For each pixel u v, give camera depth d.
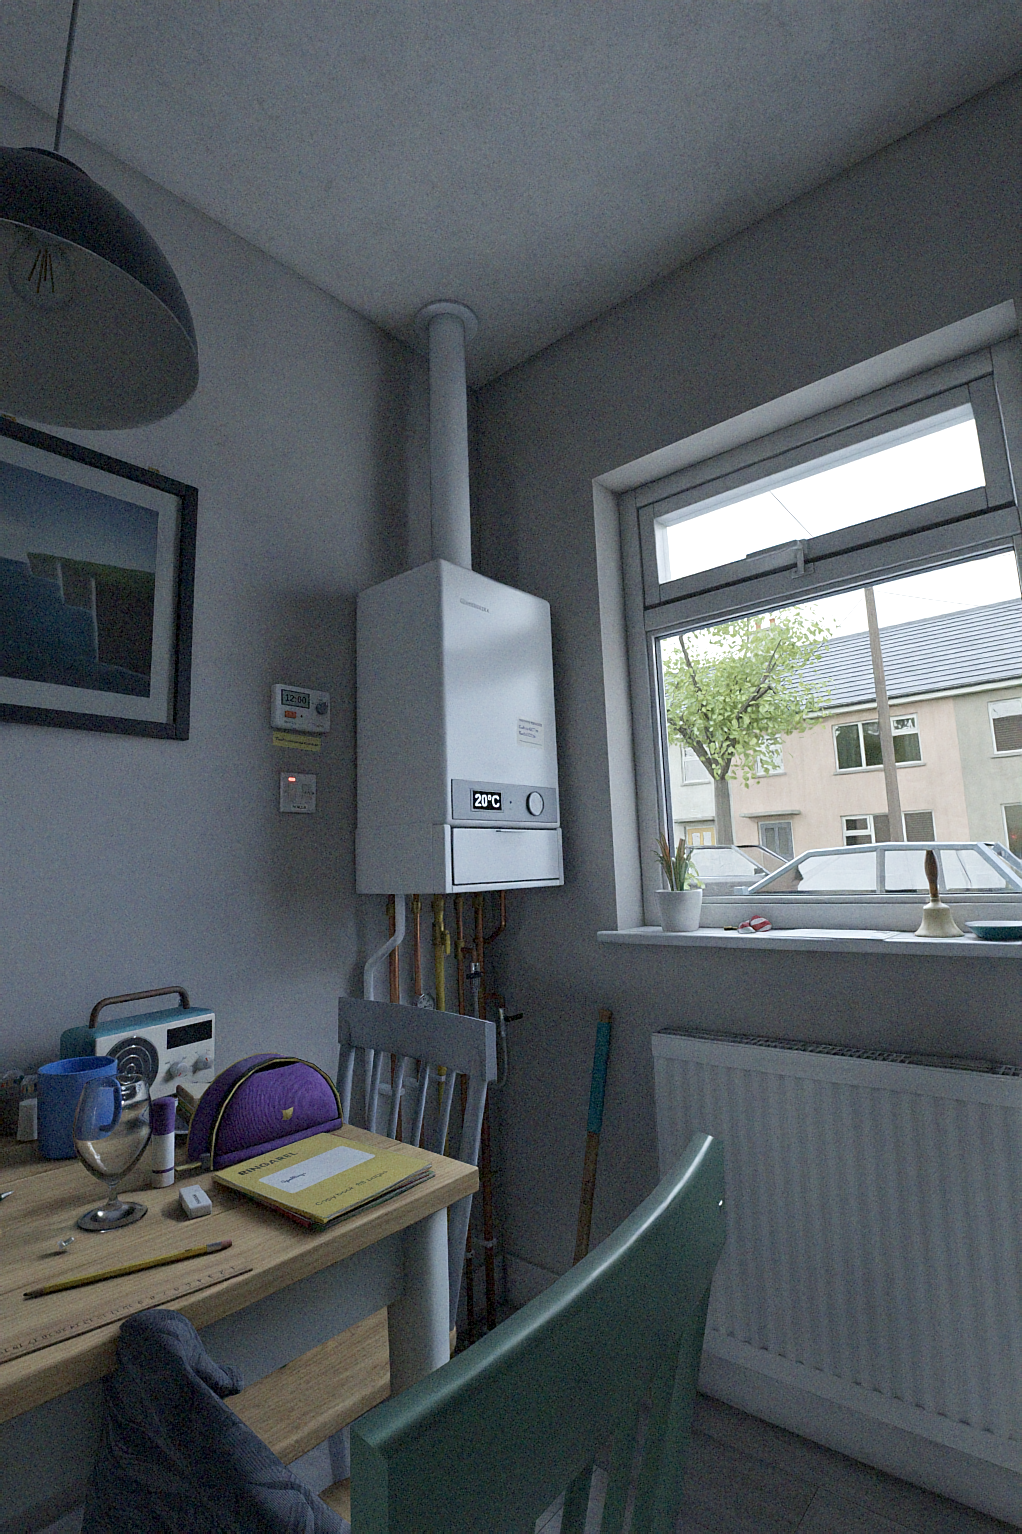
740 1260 1.361
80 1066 1.017
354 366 1.851
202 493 1.487
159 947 1.312
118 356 0.809
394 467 1.916
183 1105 1.049
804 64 1.296
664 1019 1.622
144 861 1.311
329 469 1.749
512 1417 0.333
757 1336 1.321
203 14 1.179
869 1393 1.189
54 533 1.252
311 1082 0.989
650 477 1.892
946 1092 1.164
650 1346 0.436
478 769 1.577
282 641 1.591
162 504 1.410
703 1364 1.471
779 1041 1.410
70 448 1.277
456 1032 1.155
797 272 1.566
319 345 1.771
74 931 1.209
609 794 1.771
